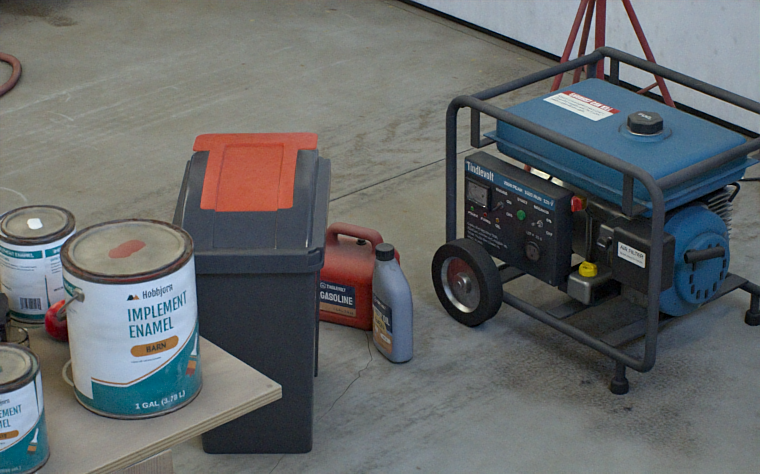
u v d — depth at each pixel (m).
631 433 3.588
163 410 2.279
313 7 5.727
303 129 4.902
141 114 5.011
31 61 5.376
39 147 4.832
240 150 3.561
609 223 3.712
